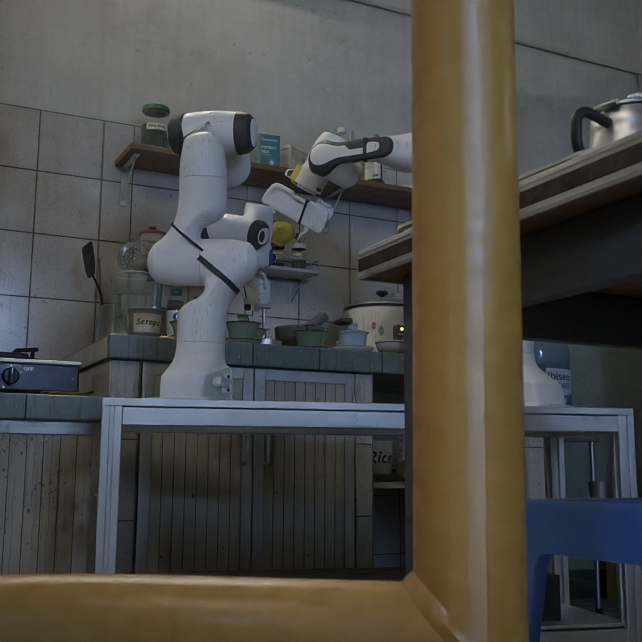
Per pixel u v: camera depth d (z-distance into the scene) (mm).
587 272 858
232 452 2465
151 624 642
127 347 2363
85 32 3055
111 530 1844
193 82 3200
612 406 3816
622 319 1261
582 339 1224
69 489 2272
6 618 634
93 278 2749
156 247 2141
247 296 2695
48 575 675
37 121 2930
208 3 3273
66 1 3042
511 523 631
